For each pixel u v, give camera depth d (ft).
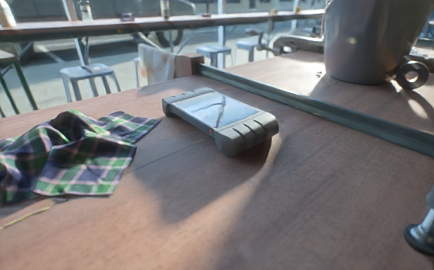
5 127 1.485
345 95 2.096
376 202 1.005
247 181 1.102
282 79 2.458
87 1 16.778
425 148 1.305
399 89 2.265
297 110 1.799
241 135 1.240
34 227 0.864
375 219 0.928
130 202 0.977
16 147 1.161
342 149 1.350
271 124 1.359
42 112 1.677
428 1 1.890
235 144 1.193
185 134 1.457
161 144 1.355
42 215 0.911
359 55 2.164
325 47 2.458
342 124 1.593
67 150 1.151
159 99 1.927
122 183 1.073
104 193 1.009
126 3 18.496
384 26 1.971
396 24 1.951
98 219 0.900
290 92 1.803
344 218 0.929
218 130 1.248
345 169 1.194
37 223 0.879
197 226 0.883
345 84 2.361
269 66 2.898
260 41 4.387
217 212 0.941
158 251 0.794
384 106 1.901
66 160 1.137
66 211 0.930
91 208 0.945
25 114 1.645
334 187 1.079
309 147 1.361
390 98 2.056
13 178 0.997
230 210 0.952
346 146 1.379
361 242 0.840
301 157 1.275
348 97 2.055
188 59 2.466
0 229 0.851
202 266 0.754
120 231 0.857
